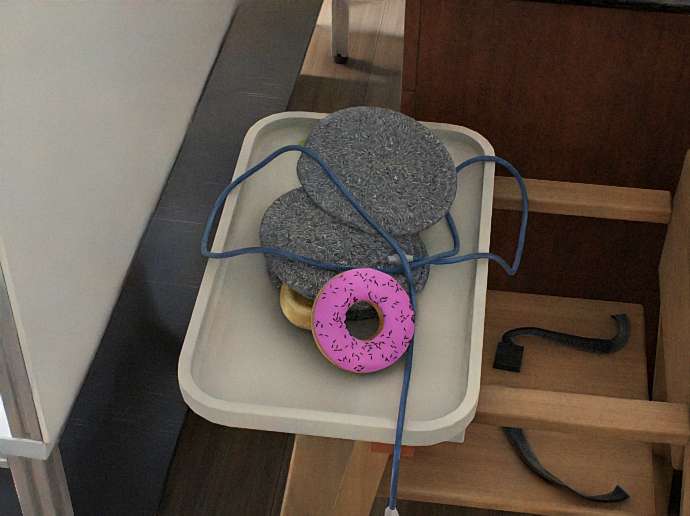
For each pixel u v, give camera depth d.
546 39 1.556
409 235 1.409
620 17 1.521
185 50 1.432
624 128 1.627
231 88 2.467
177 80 1.413
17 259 1.003
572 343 1.574
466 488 1.426
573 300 1.638
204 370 1.312
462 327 1.358
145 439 1.853
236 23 2.628
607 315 1.620
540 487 1.428
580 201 1.518
